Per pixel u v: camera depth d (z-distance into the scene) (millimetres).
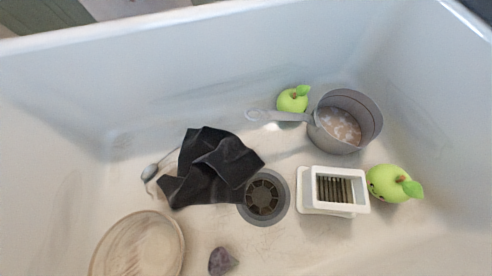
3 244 199
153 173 359
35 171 247
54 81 256
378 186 299
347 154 375
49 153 271
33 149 252
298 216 326
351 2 275
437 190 313
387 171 296
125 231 286
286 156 375
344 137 387
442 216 308
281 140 390
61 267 246
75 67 246
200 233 316
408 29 292
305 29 296
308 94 442
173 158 375
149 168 362
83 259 277
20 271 206
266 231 317
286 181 354
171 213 330
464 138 257
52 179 265
